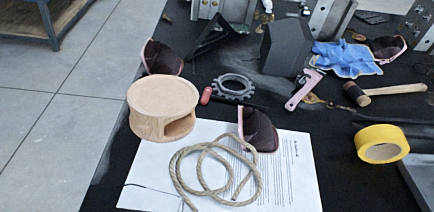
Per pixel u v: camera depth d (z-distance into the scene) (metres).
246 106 0.890
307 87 0.963
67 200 1.510
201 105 0.871
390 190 0.728
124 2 3.160
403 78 1.104
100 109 1.994
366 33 1.342
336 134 0.848
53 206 1.479
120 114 0.806
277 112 0.887
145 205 0.626
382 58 1.174
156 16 3.018
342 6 1.126
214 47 1.108
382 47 1.224
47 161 1.660
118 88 2.166
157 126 0.711
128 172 0.680
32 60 2.284
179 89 0.761
